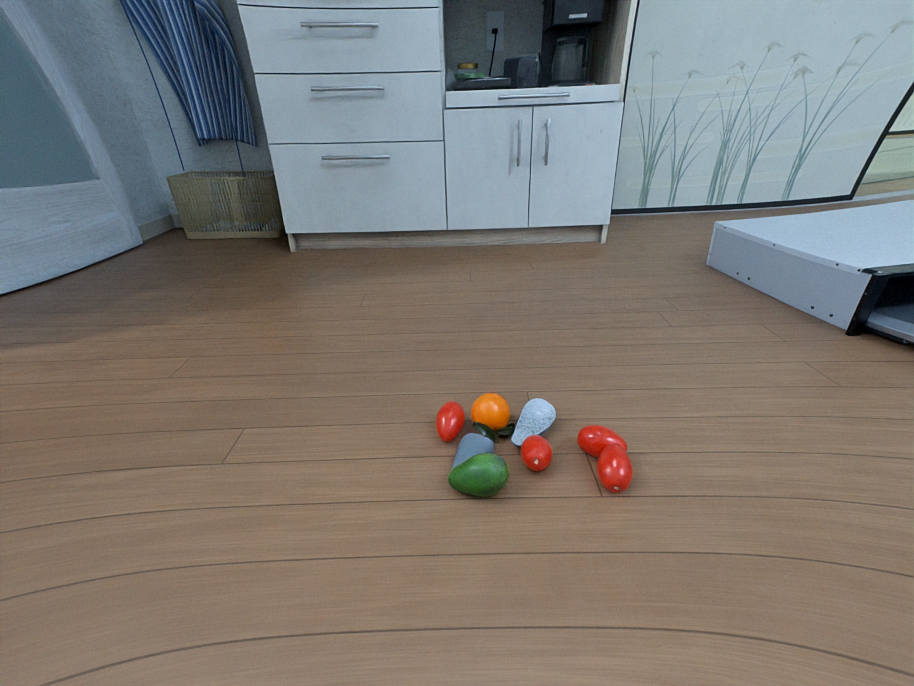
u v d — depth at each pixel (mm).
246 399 943
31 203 1555
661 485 709
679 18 1945
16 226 1511
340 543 632
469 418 864
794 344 1082
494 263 1668
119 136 1961
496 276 1546
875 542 638
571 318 1238
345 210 1768
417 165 1703
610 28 1717
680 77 2023
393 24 1530
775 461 752
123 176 1957
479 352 1087
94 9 1935
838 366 997
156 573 610
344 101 1619
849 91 2074
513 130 1657
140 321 1294
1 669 554
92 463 797
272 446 812
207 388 984
